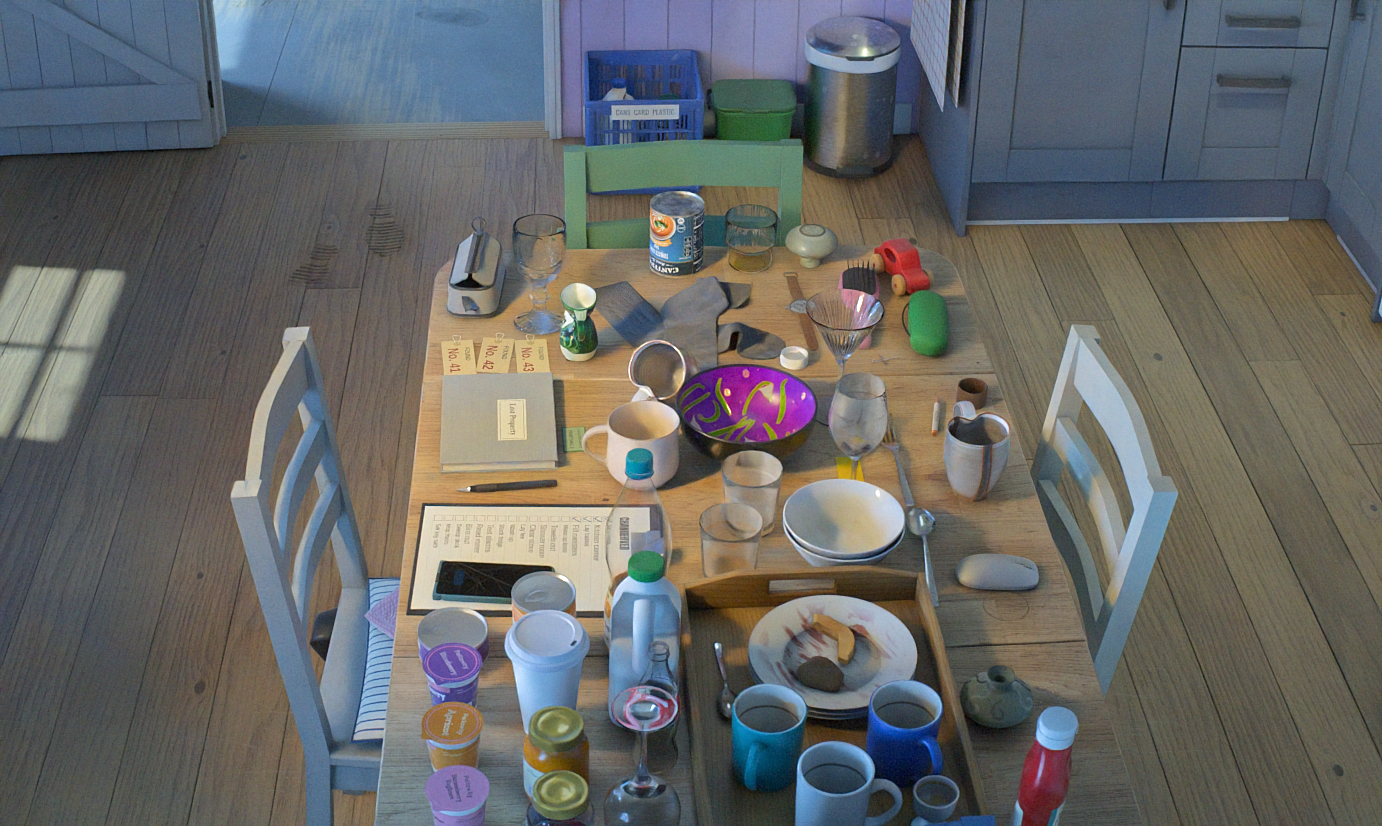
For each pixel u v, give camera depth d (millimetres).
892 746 1936
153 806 2976
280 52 5721
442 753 1995
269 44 5780
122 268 4567
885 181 4856
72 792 3002
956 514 2408
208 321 4337
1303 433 3781
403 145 5122
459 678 2072
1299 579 3361
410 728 2096
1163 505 2196
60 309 4402
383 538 3605
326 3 6067
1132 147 4448
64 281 4520
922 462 2513
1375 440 3743
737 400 2616
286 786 3016
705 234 3118
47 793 2999
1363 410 3843
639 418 2521
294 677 2390
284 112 5334
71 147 5124
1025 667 2140
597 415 2641
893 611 2229
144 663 3292
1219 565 3417
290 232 4705
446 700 2089
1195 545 3476
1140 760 2977
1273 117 4401
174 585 3489
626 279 2978
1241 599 3326
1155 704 3094
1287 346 4085
